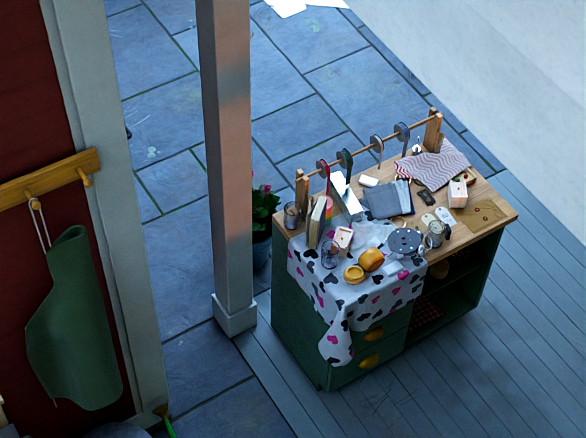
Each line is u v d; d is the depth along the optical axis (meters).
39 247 2.704
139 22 5.394
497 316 4.307
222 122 3.116
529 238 4.575
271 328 4.229
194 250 4.470
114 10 5.446
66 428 3.528
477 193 3.697
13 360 3.032
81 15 2.186
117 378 3.149
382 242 3.532
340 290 3.407
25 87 2.273
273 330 4.224
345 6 5.526
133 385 3.566
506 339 4.237
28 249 2.686
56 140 2.451
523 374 4.136
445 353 4.184
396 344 3.972
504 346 4.216
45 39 2.195
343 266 3.470
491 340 4.231
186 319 4.244
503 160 1.792
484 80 1.737
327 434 3.938
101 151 2.541
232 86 3.017
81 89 2.345
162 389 3.687
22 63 2.214
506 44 1.639
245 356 4.142
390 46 1.970
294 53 5.289
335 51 5.309
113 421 3.688
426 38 1.842
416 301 3.844
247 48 2.930
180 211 4.605
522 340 4.237
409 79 5.195
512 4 1.576
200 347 4.161
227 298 3.965
